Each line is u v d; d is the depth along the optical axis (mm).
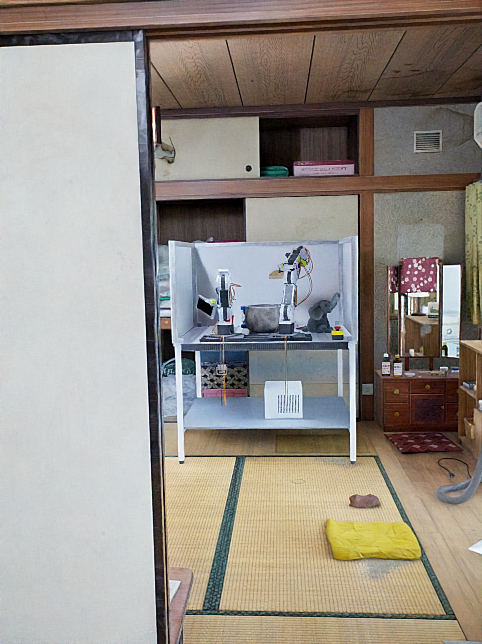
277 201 4775
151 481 1286
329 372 4880
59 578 1321
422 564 2624
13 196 1246
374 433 4526
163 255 5078
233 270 4719
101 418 1280
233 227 5609
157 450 1278
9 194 1246
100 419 1280
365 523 2999
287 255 4284
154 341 1256
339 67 3773
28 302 1266
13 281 1263
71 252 1250
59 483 1300
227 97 4414
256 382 4927
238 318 4753
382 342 4821
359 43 3355
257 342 3836
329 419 4065
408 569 2585
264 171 4885
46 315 1266
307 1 1151
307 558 2694
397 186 4670
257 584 2491
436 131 4625
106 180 1230
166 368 5412
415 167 4674
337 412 4240
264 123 5249
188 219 5629
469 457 3961
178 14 1168
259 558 2703
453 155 4648
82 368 1272
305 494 3408
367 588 2445
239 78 3952
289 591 2435
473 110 4607
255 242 4656
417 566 2608
